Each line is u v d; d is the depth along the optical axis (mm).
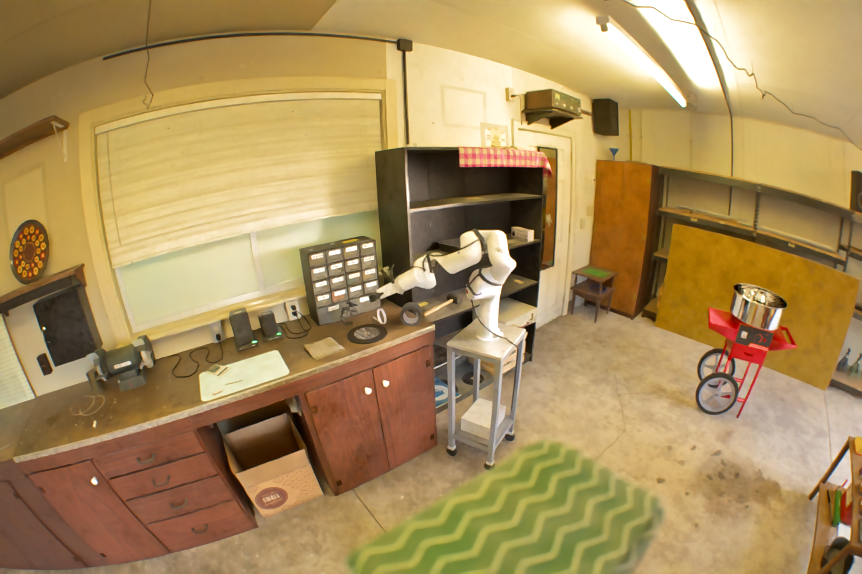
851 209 1247
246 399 1224
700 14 825
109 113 920
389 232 1986
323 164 1785
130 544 864
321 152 1755
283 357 1485
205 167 1382
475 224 2555
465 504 354
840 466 788
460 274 2593
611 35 1091
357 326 1766
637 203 3240
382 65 1774
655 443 1823
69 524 619
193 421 1085
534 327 2860
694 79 1752
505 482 380
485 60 2218
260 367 1393
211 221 1485
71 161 859
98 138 943
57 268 927
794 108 1308
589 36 1517
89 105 830
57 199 853
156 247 1320
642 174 3101
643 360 2792
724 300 2645
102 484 792
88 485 737
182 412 1046
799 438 1290
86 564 630
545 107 2399
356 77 1690
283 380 1313
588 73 2312
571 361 2927
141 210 1217
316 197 1814
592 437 2008
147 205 1234
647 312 3568
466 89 2196
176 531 1055
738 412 1781
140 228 1237
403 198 1781
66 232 934
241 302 1724
